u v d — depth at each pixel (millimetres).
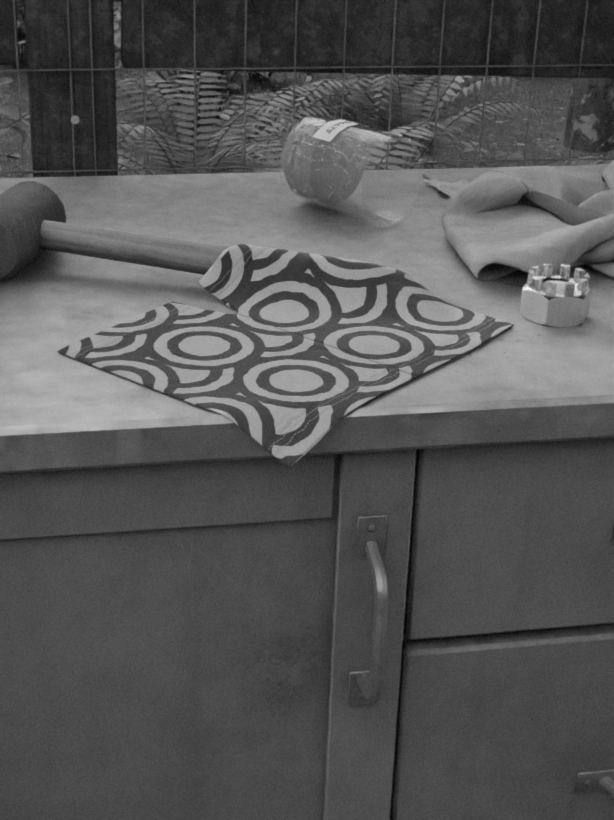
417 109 4451
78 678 955
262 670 980
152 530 915
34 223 1073
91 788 997
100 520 898
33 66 1364
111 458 863
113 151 1415
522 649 1015
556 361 962
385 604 919
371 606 966
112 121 1402
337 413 875
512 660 1017
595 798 1091
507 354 971
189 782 1011
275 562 944
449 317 1024
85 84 1381
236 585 946
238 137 3846
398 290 1037
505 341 992
